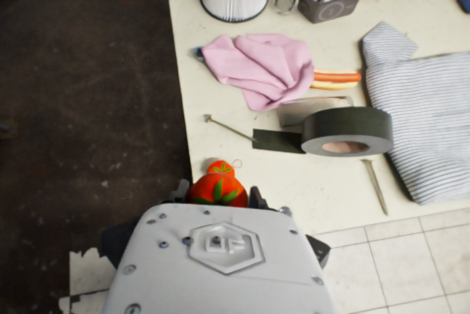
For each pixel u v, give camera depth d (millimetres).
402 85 518
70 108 1497
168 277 96
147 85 1543
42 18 1656
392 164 514
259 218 147
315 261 118
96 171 1403
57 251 1298
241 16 594
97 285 1258
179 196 189
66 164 1411
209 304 86
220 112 538
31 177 1389
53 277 1266
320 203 492
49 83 1536
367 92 555
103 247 150
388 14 610
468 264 1308
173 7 606
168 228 128
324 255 153
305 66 553
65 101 1508
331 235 1334
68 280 1268
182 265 103
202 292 90
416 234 1342
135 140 1452
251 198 214
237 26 594
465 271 1300
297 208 489
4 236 1310
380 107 513
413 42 584
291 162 512
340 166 512
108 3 1694
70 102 1507
